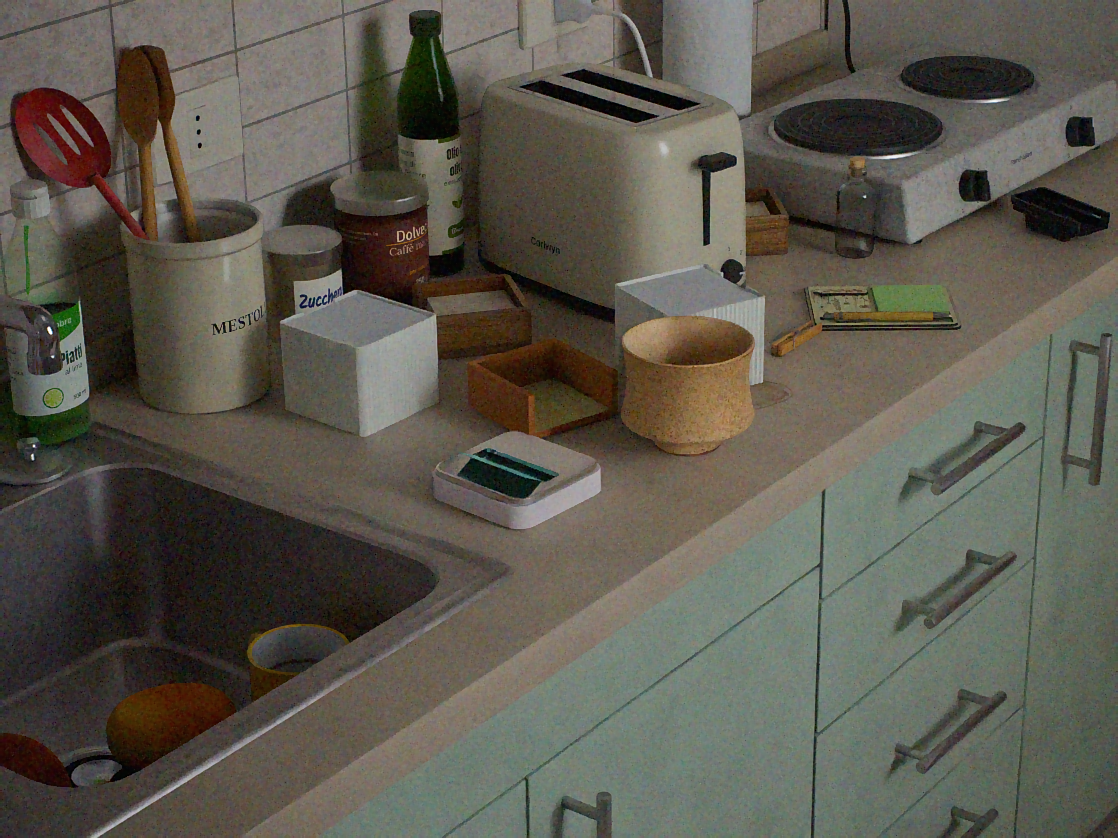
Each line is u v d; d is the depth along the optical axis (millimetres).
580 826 1963
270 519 2000
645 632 1973
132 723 1893
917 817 2501
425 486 2030
